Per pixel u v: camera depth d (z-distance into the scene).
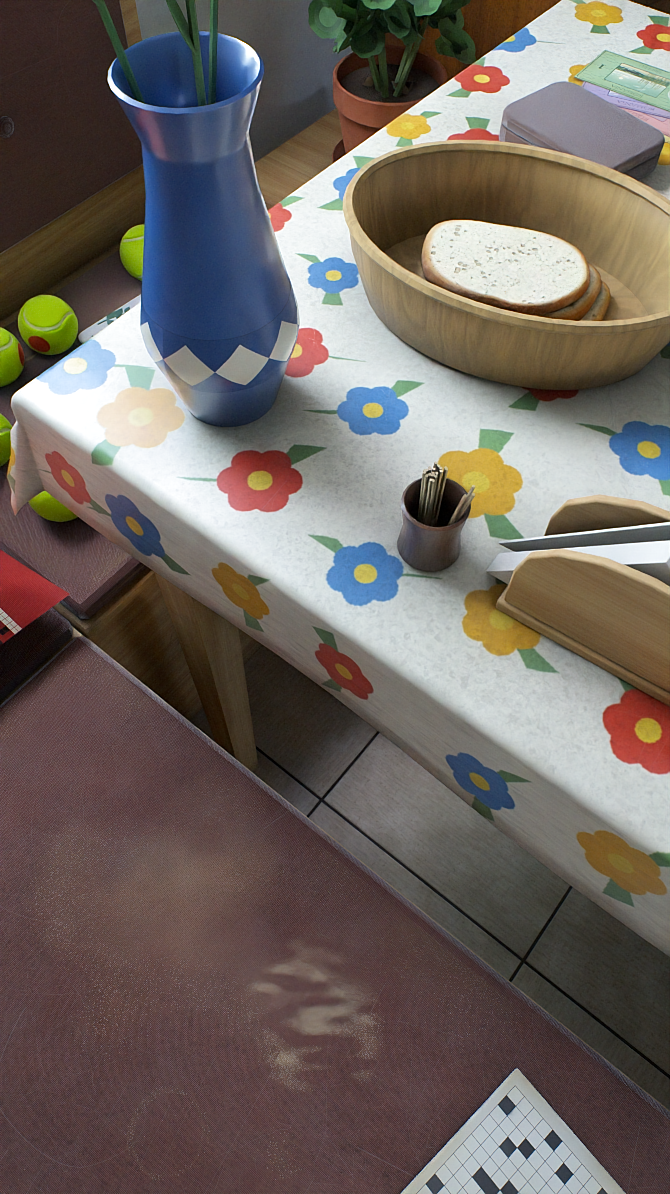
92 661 0.798
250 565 0.510
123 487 0.556
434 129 0.746
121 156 1.057
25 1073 0.621
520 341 0.533
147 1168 0.590
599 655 0.463
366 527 0.520
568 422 0.565
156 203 0.438
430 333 0.566
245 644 1.267
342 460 0.548
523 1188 0.580
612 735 0.449
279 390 0.580
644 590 0.404
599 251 0.632
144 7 1.031
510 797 0.482
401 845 1.165
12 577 0.766
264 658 1.316
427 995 0.648
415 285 0.535
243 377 0.506
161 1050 0.629
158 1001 0.646
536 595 0.459
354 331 0.611
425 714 0.486
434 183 0.635
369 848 1.163
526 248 0.599
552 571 0.435
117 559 0.859
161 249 0.454
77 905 0.683
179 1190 0.584
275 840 0.710
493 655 0.474
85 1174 0.588
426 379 0.586
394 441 0.556
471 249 0.596
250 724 1.094
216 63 0.418
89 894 0.687
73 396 0.578
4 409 0.967
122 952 0.664
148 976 0.655
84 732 0.761
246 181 0.434
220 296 0.466
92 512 0.618
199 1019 0.640
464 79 0.790
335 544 0.513
